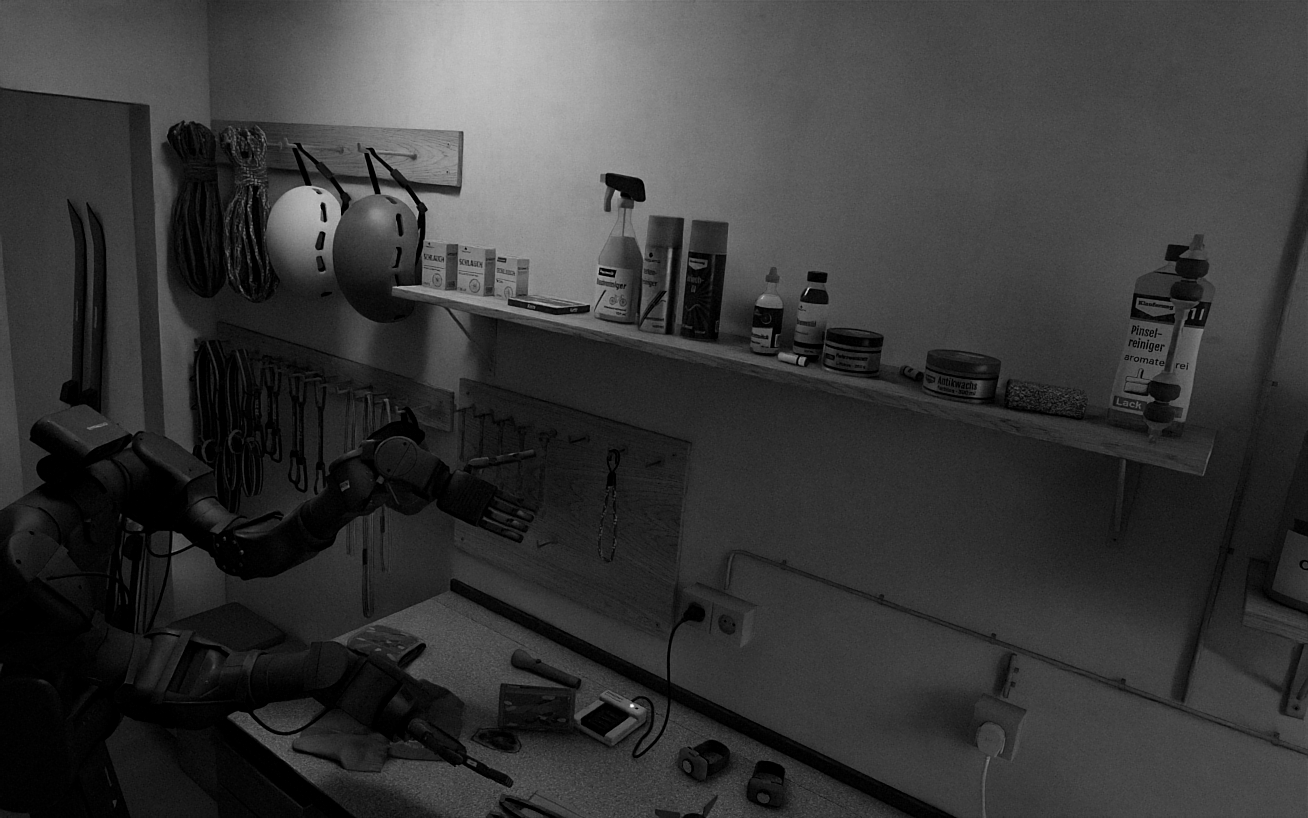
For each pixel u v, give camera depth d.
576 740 1.604
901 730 1.482
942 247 1.327
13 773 1.450
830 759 1.563
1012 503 1.319
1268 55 1.059
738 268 1.544
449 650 1.867
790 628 1.586
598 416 1.778
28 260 3.469
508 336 1.910
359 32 2.064
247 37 2.342
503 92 1.817
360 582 2.387
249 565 1.578
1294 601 0.986
